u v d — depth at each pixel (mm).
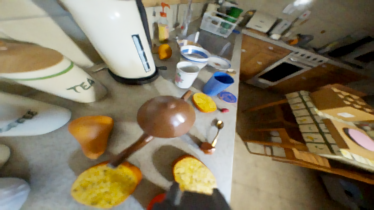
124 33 161
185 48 353
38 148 164
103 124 166
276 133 1365
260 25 1216
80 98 203
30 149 161
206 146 197
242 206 812
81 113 211
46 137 175
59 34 208
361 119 629
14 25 159
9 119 123
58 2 184
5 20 150
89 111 217
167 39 490
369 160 504
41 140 171
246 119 1405
